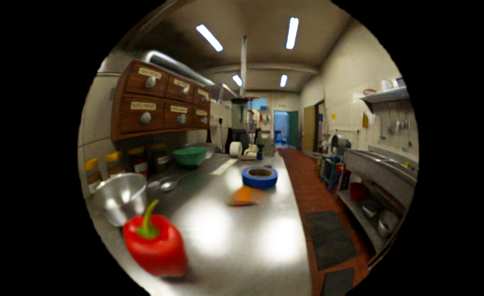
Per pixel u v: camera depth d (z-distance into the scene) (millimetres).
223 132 1301
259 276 76
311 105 3915
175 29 962
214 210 210
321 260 511
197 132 810
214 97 1952
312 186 1997
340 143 1603
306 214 1233
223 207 223
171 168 421
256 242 136
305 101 4973
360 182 1222
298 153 5167
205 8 616
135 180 164
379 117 764
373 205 700
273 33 1589
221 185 322
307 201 1534
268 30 1497
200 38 1635
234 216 198
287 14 827
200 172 409
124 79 115
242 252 117
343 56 1171
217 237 142
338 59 1416
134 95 172
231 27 1405
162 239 59
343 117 1914
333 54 1518
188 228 148
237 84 5535
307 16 700
